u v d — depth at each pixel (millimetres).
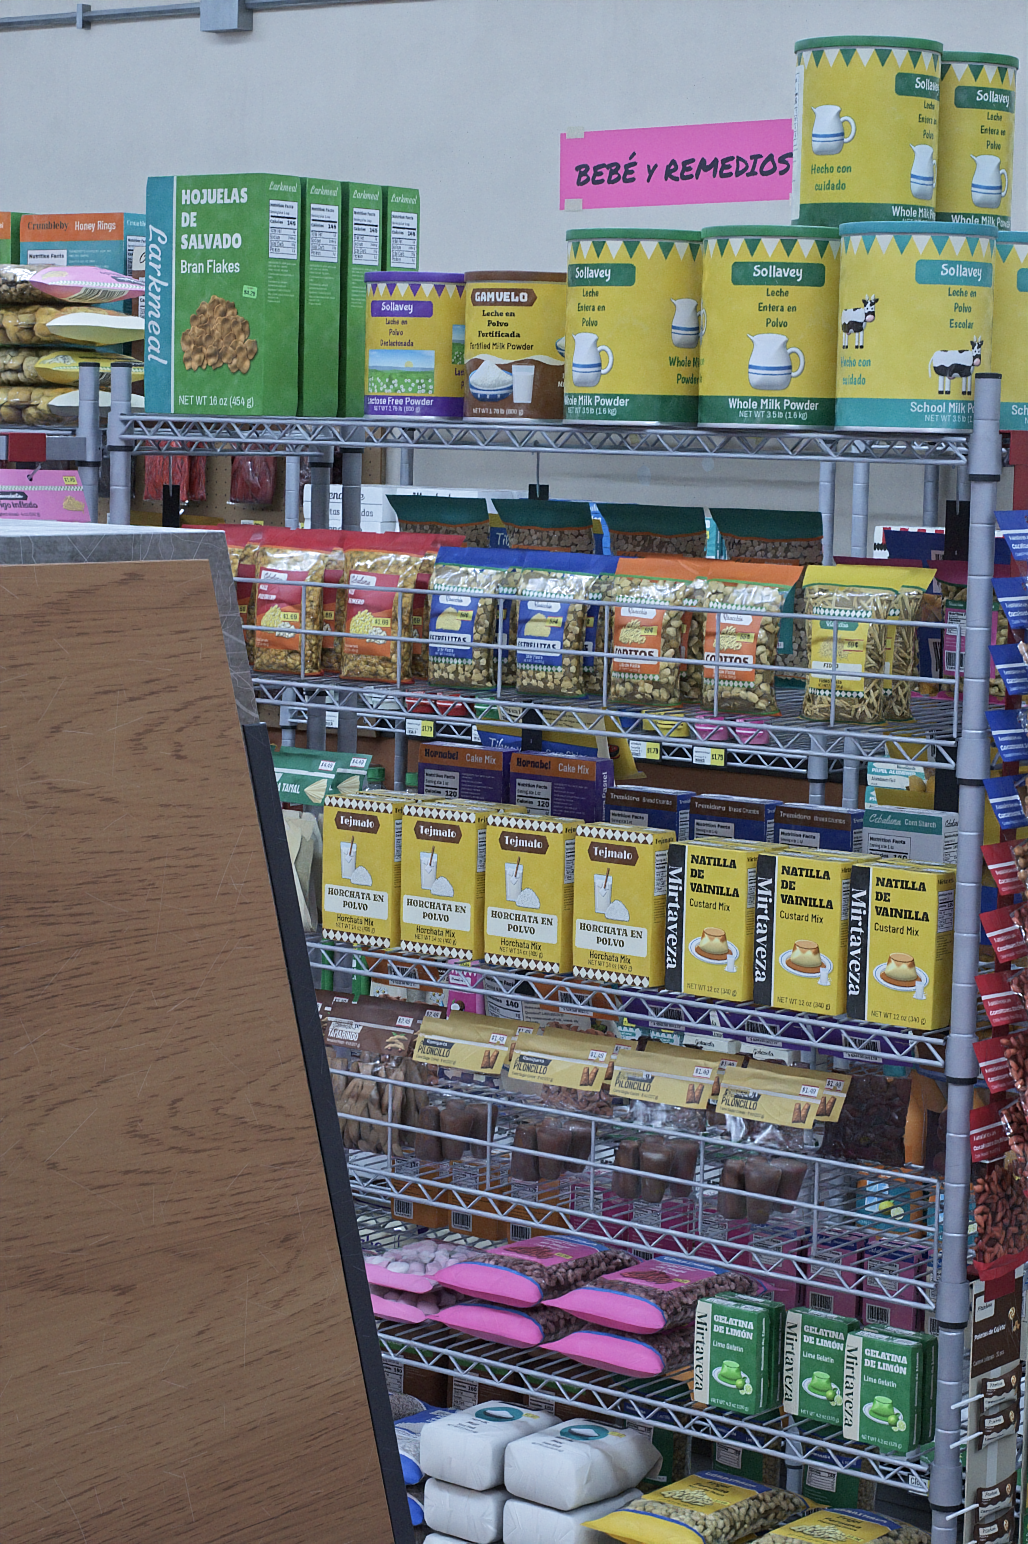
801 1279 3451
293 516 6080
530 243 6172
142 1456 1444
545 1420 3789
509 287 3633
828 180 3496
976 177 3613
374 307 3748
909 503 5710
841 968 3423
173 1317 1452
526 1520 3688
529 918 3660
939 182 3609
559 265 6134
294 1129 1505
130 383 3980
